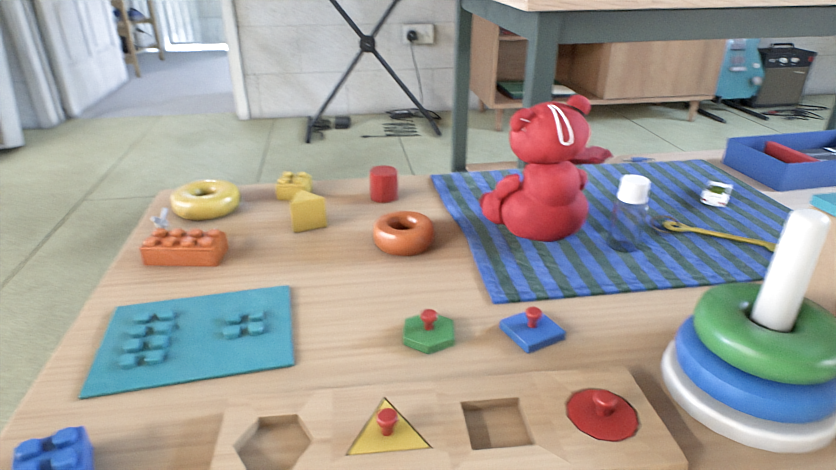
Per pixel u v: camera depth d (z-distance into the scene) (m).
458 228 0.662
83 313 0.513
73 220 1.811
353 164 2.257
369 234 0.649
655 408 0.405
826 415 0.363
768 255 0.594
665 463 0.346
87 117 2.886
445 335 0.468
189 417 0.400
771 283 0.373
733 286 0.420
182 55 4.473
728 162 1.443
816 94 3.249
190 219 0.680
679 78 2.610
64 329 1.299
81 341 0.477
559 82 2.937
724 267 0.573
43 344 1.250
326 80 2.811
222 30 6.818
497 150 2.401
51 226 1.773
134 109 3.021
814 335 0.367
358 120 2.815
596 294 0.534
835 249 0.441
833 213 0.439
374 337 0.480
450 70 2.877
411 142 2.502
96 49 3.196
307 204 0.642
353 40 2.739
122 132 2.654
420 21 2.742
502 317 0.505
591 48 2.692
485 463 0.347
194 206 0.668
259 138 2.563
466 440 0.363
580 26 0.809
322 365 0.448
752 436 0.370
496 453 0.353
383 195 0.720
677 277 0.556
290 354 0.454
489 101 2.554
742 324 0.377
